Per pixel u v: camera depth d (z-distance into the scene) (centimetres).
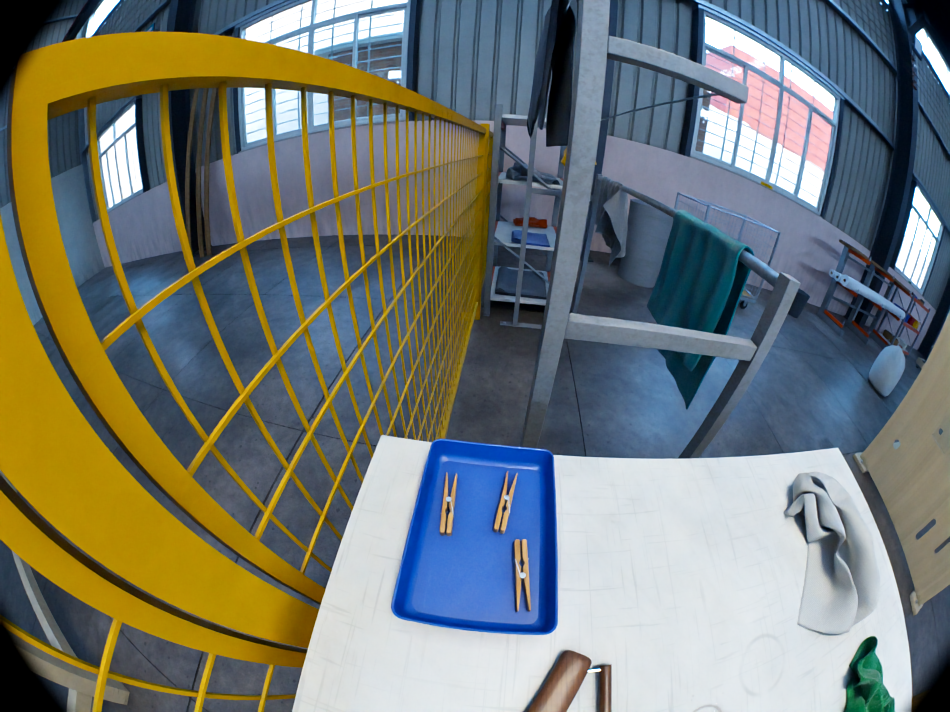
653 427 143.0
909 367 224.1
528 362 180.0
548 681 16.7
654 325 43.2
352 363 38.6
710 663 15.8
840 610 12.5
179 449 106.3
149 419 114.8
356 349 181.1
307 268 284.3
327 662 16.8
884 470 82.2
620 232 120.8
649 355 192.5
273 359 22.8
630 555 27.1
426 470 32.0
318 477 111.9
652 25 196.2
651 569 25.5
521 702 15.8
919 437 57.4
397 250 324.3
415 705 15.0
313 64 17.1
